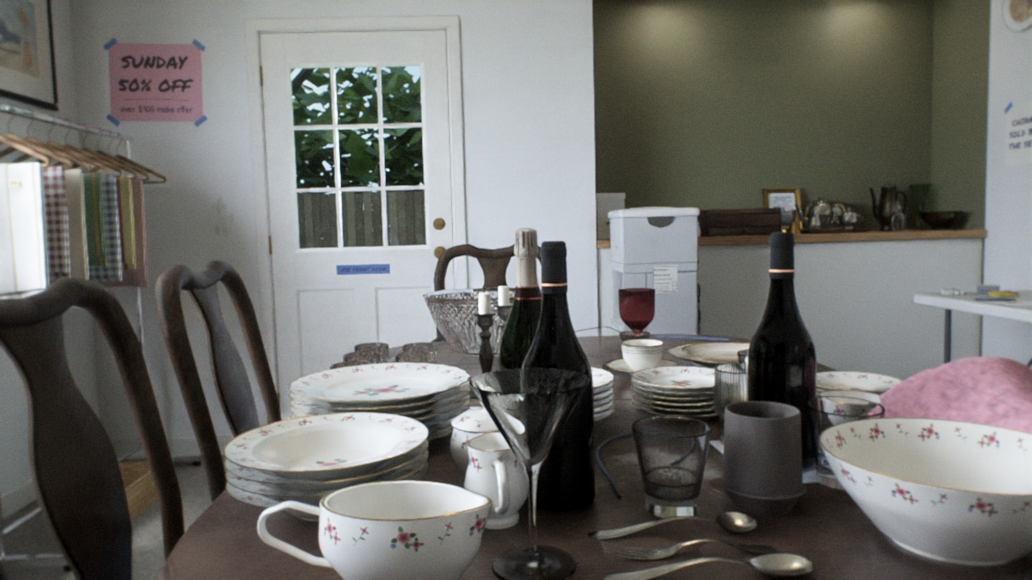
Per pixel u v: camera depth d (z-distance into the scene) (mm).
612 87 3909
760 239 3527
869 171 3993
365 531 568
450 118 3441
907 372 3646
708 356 1598
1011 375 868
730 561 632
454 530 574
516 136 3468
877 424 800
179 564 687
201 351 3497
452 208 3483
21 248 2343
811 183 3987
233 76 3401
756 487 752
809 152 3973
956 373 885
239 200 3447
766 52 3923
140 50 3377
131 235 2931
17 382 2903
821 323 3611
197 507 2849
